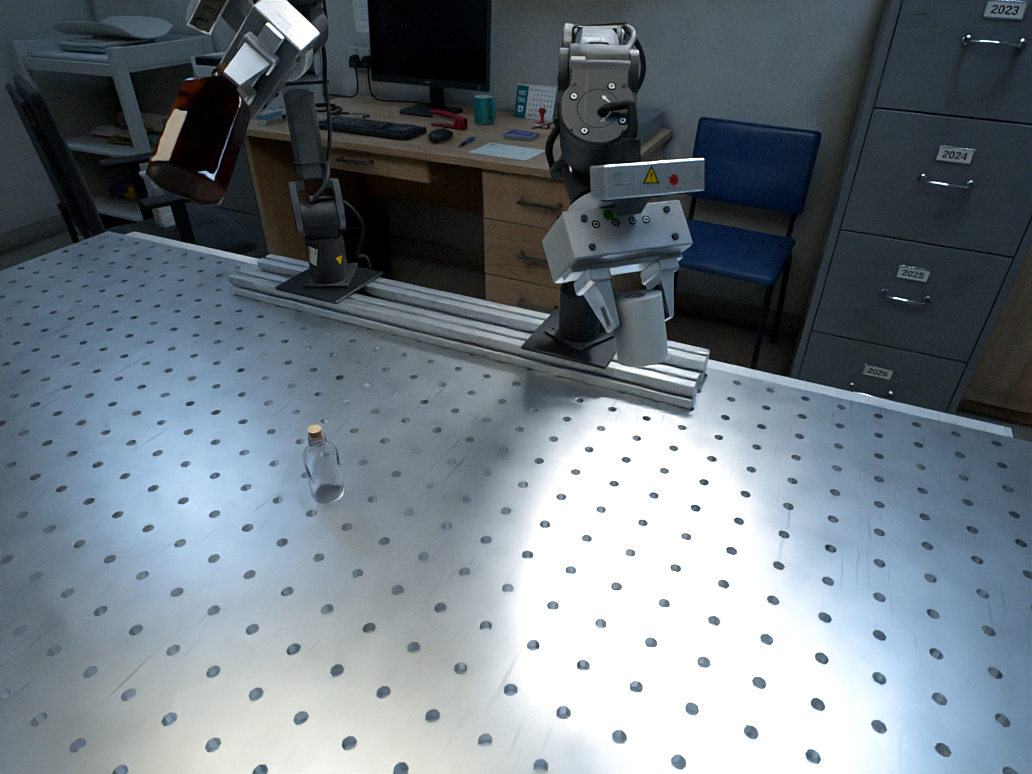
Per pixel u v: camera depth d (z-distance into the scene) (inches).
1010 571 27.45
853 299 72.64
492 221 84.09
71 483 31.23
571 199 22.31
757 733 21.67
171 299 47.93
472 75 96.01
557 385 39.02
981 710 22.25
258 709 22.03
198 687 22.64
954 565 27.72
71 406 36.53
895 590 26.59
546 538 28.81
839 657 23.99
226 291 49.15
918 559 27.99
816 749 21.14
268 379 39.13
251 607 25.51
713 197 92.58
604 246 20.81
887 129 63.10
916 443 34.93
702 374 39.14
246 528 29.30
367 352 41.92
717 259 82.41
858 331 74.18
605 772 20.50
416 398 37.69
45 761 20.36
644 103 95.03
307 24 24.93
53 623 24.66
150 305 47.08
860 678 23.28
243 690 22.60
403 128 88.57
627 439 34.77
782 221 95.14
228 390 38.10
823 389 39.26
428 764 20.63
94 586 26.17
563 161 21.85
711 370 40.67
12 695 22.17
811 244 95.01
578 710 22.21
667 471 32.89
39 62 115.22
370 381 39.11
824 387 39.45
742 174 89.43
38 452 33.12
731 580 26.97
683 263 82.45
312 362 40.82
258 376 39.39
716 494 31.30
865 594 26.42
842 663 23.79
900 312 71.17
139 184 91.49
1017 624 25.21
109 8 128.82
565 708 22.41
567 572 27.74
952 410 74.06
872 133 63.82
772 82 86.65
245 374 39.56
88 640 24.08
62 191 70.94
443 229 121.50
